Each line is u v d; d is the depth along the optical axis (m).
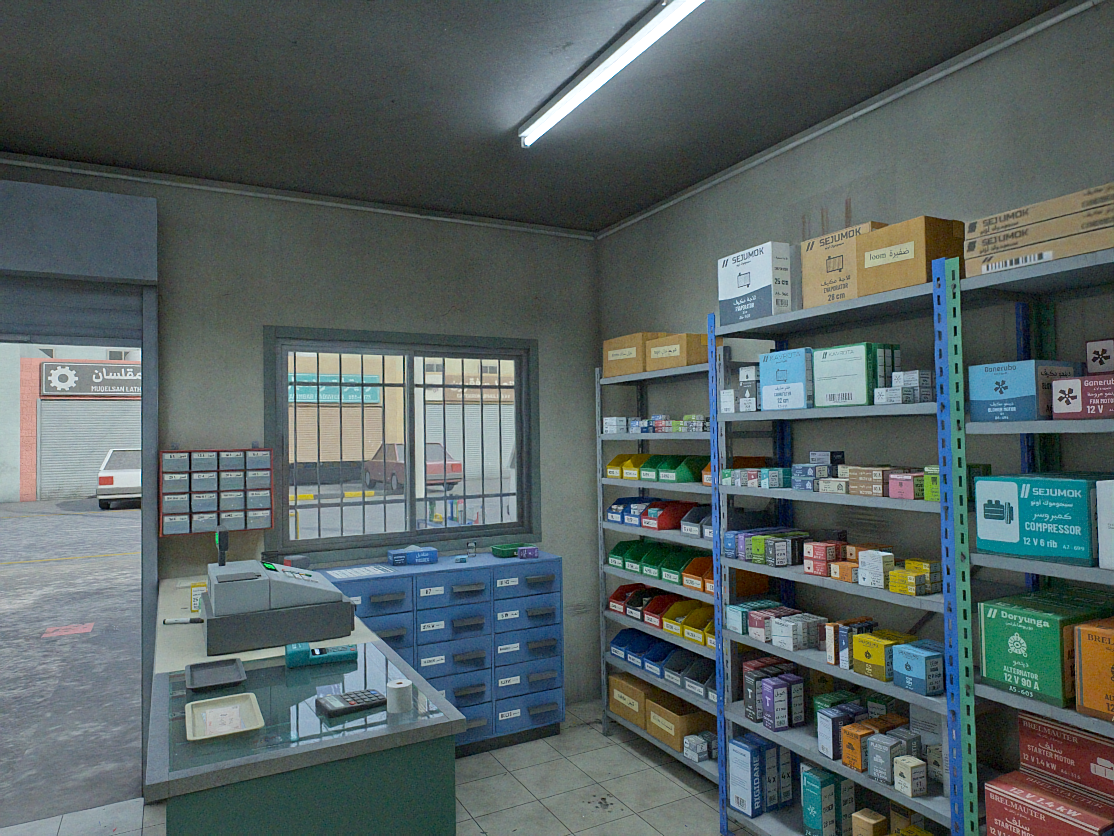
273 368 3.495
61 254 2.942
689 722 3.241
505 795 3.142
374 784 1.497
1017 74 2.215
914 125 2.521
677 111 2.763
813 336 2.918
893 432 2.597
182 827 1.331
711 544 3.014
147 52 2.279
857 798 2.736
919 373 2.175
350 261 3.690
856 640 2.272
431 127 2.867
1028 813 1.768
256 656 2.057
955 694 1.973
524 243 4.161
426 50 2.296
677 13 2.010
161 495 3.106
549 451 4.191
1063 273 1.852
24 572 8.854
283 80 2.471
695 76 2.494
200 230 3.369
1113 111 1.990
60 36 2.181
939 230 2.092
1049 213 1.721
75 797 3.190
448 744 1.575
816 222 2.904
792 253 2.648
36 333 2.997
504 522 4.120
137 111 2.683
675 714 3.247
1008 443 2.241
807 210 2.944
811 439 2.928
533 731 3.704
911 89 2.509
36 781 3.349
